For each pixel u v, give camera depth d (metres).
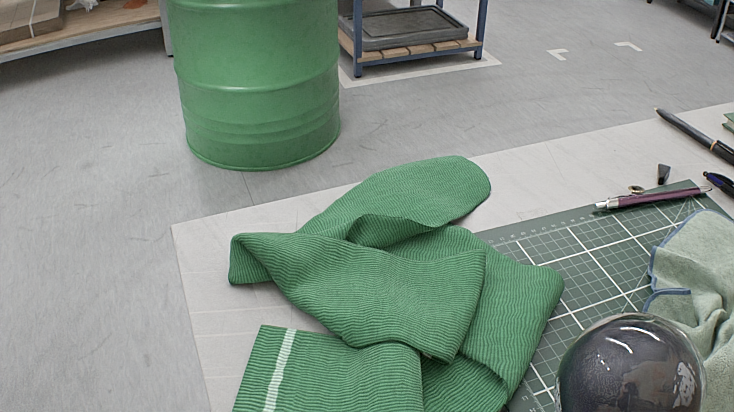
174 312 1.503
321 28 1.818
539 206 0.497
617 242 0.454
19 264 1.625
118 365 1.360
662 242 0.450
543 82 2.559
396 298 0.387
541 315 0.375
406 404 0.315
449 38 2.645
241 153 1.958
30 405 1.247
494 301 0.396
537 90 2.495
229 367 0.366
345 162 2.044
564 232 0.464
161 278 1.599
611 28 3.162
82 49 2.888
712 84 2.653
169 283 1.585
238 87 1.799
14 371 1.320
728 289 0.379
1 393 1.265
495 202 0.500
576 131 2.231
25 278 1.580
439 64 2.675
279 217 0.483
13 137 2.201
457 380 0.354
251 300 0.412
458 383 0.353
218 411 0.340
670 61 2.840
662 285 0.400
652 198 0.488
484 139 2.170
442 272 0.415
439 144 2.139
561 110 2.361
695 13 3.551
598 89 2.528
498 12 3.262
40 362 1.350
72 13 2.758
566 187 0.518
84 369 1.344
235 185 1.938
